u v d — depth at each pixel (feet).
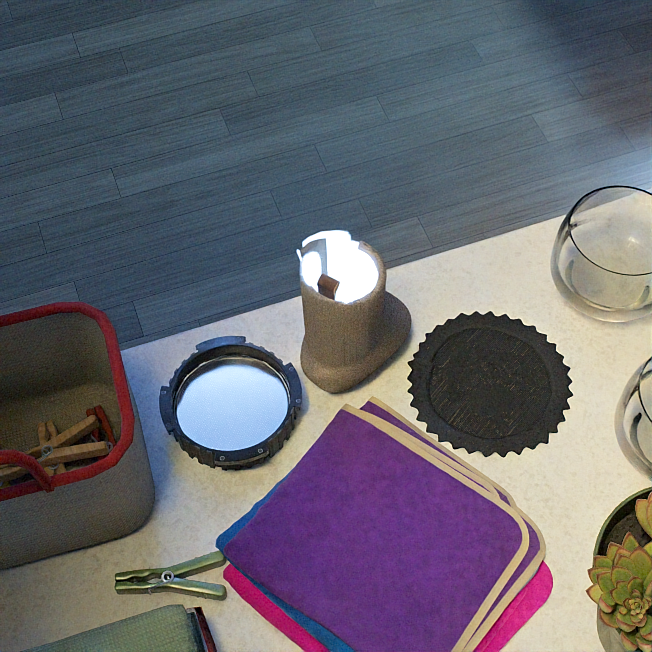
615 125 6.409
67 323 2.375
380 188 6.174
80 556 2.399
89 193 6.172
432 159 6.283
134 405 2.447
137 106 6.519
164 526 2.434
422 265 2.803
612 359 2.652
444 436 2.537
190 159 6.298
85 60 6.725
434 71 6.652
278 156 6.305
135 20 6.907
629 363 2.646
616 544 1.994
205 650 2.195
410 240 5.980
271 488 2.480
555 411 2.568
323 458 2.442
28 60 6.729
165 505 2.461
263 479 2.492
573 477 2.489
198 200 6.139
